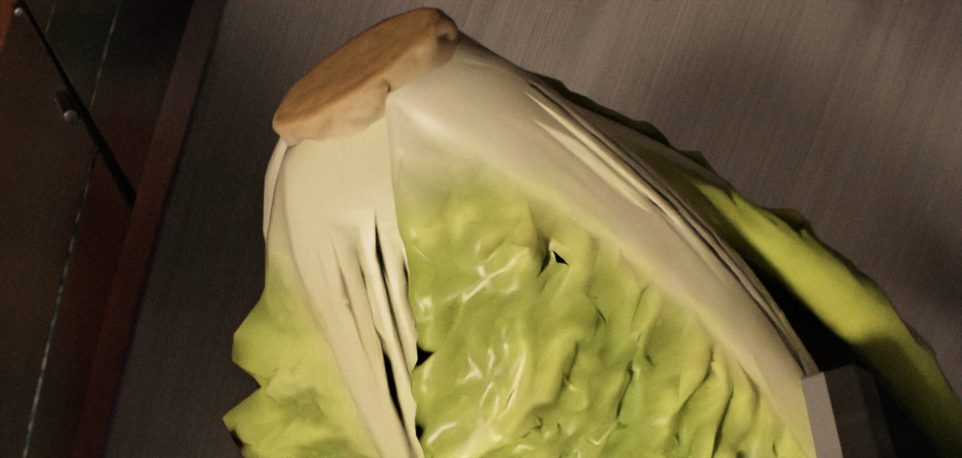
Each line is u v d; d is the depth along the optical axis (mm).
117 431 283
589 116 148
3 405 577
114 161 439
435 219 138
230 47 252
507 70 143
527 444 144
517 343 140
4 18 1018
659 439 144
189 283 274
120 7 468
